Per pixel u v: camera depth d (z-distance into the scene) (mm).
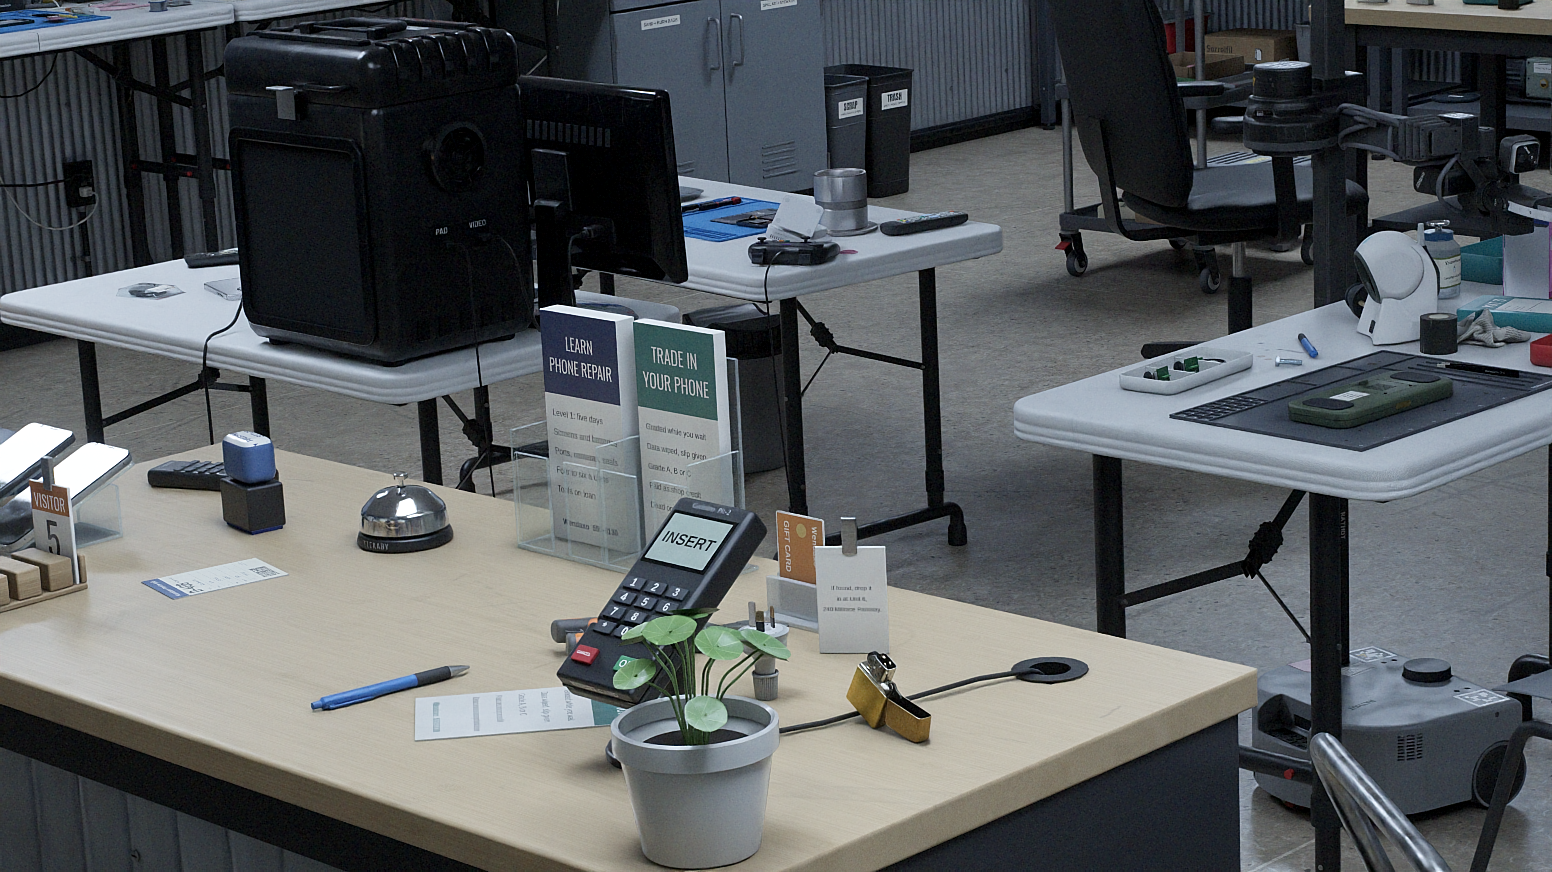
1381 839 4766
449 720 2505
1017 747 2388
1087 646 2610
